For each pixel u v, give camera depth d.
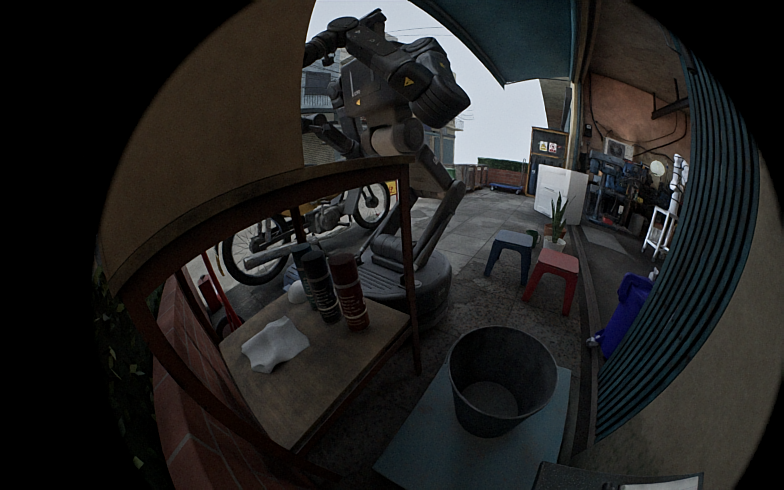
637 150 2.670
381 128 0.633
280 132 0.147
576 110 2.694
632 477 0.079
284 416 0.339
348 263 0.444
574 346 0.889
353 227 2.224
